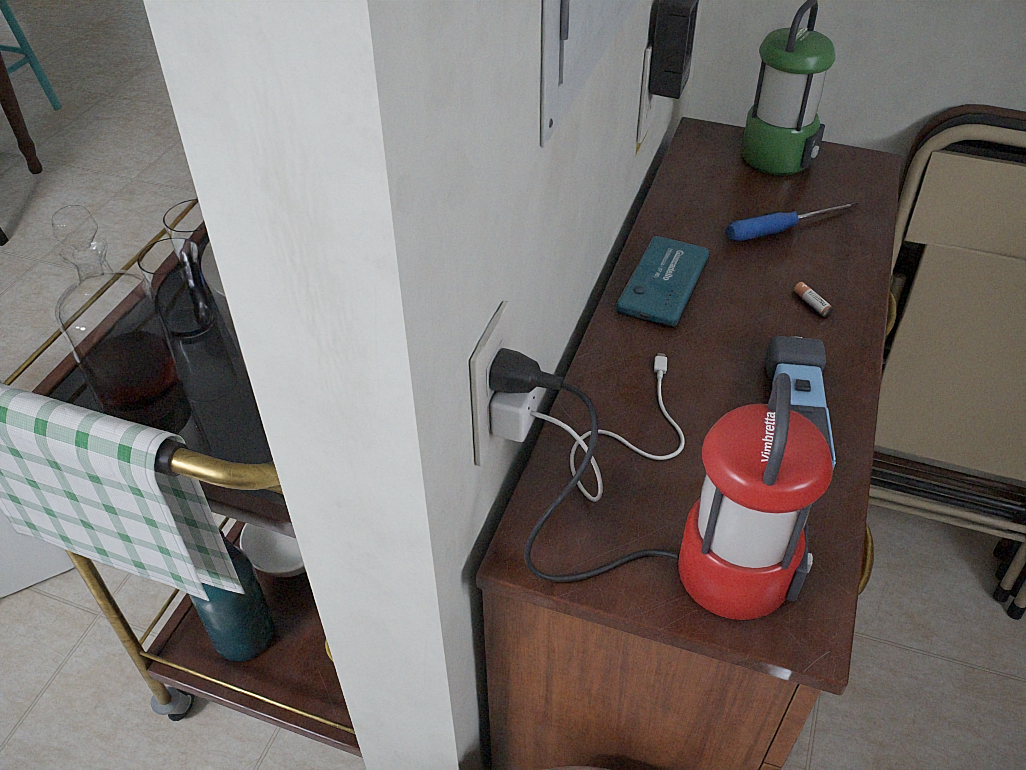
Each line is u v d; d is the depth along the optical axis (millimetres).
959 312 1394
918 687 1578
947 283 1376
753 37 1337
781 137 1136
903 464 1676
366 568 725
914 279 1392
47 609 1699
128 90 3154
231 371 2152
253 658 1411
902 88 1312
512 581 750
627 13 856
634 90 996
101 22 3568
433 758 955
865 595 1711
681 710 816
